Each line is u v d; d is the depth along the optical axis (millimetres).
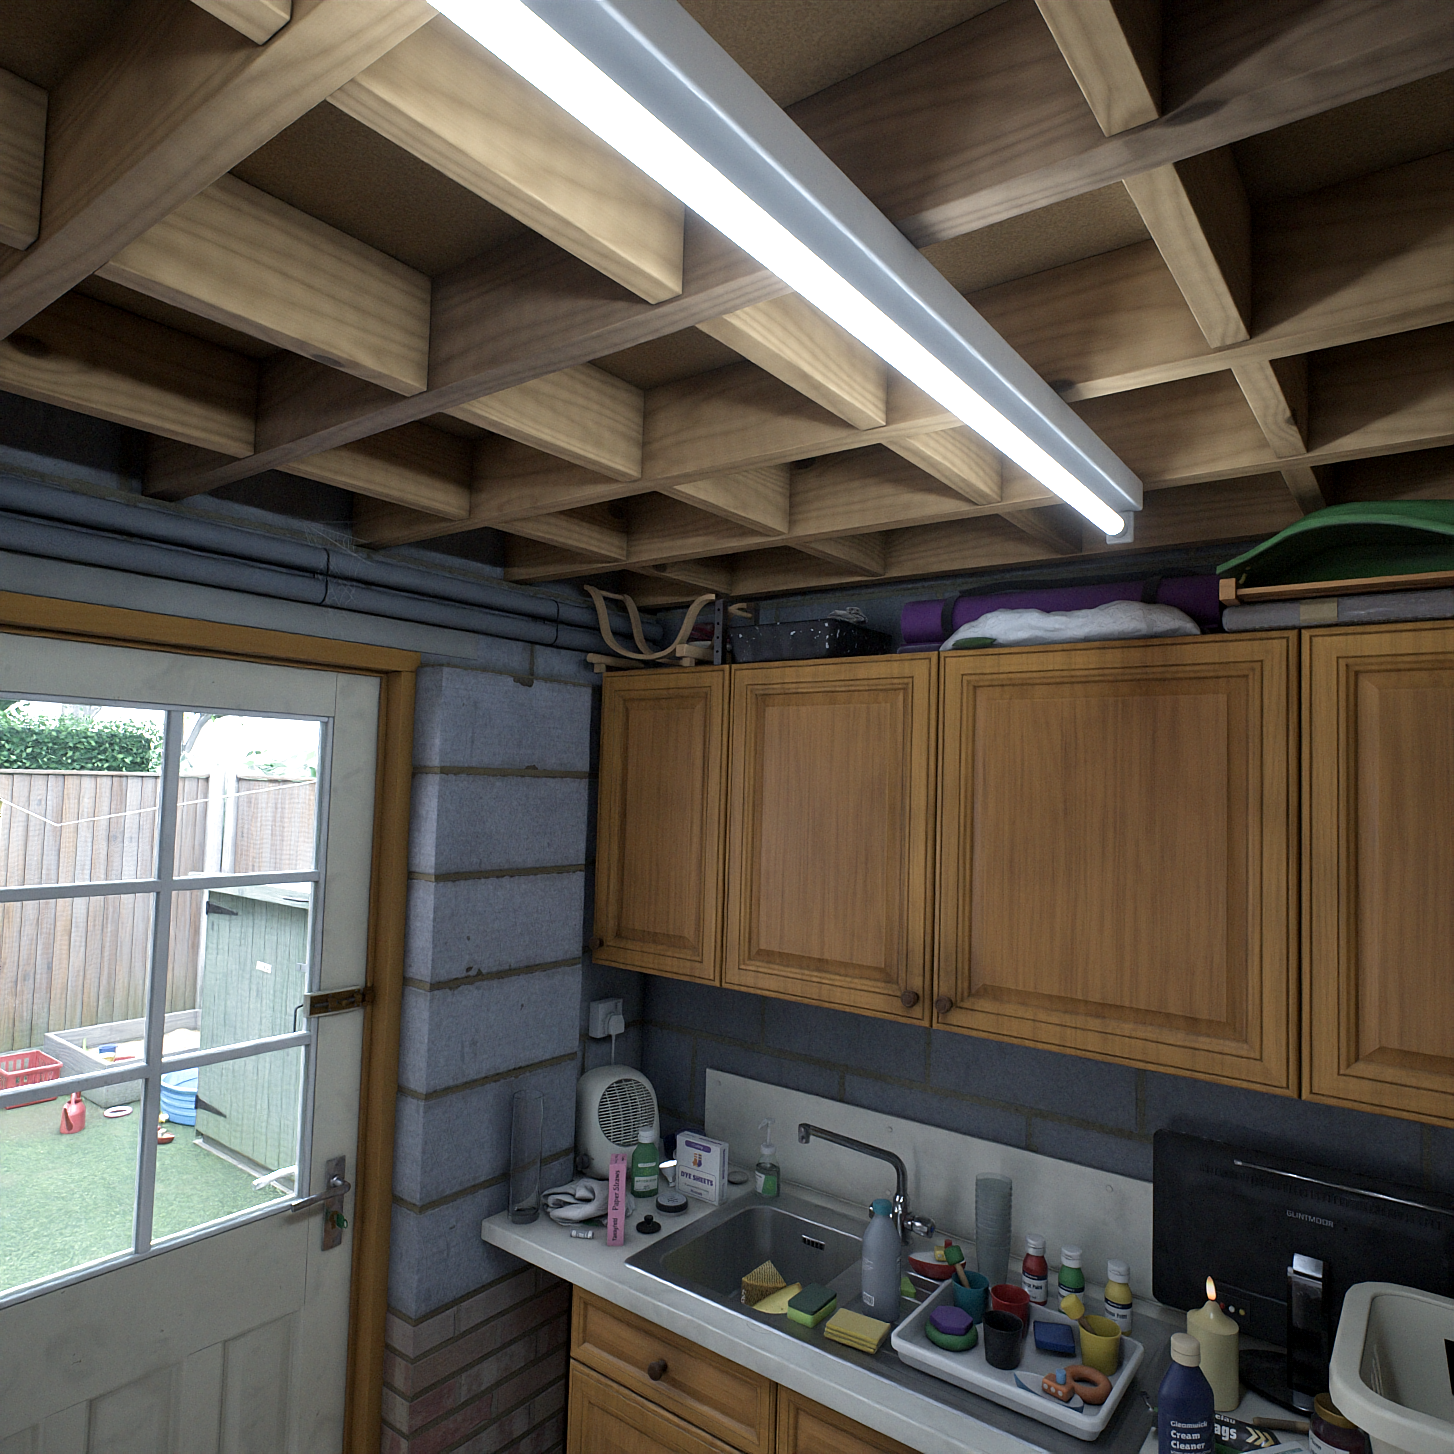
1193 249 828
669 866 2210
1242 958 1503
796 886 1999
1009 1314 1647
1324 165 926
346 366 1112
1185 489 1768
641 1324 1816
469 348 1131
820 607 2379
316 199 1031
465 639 2181
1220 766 1531
